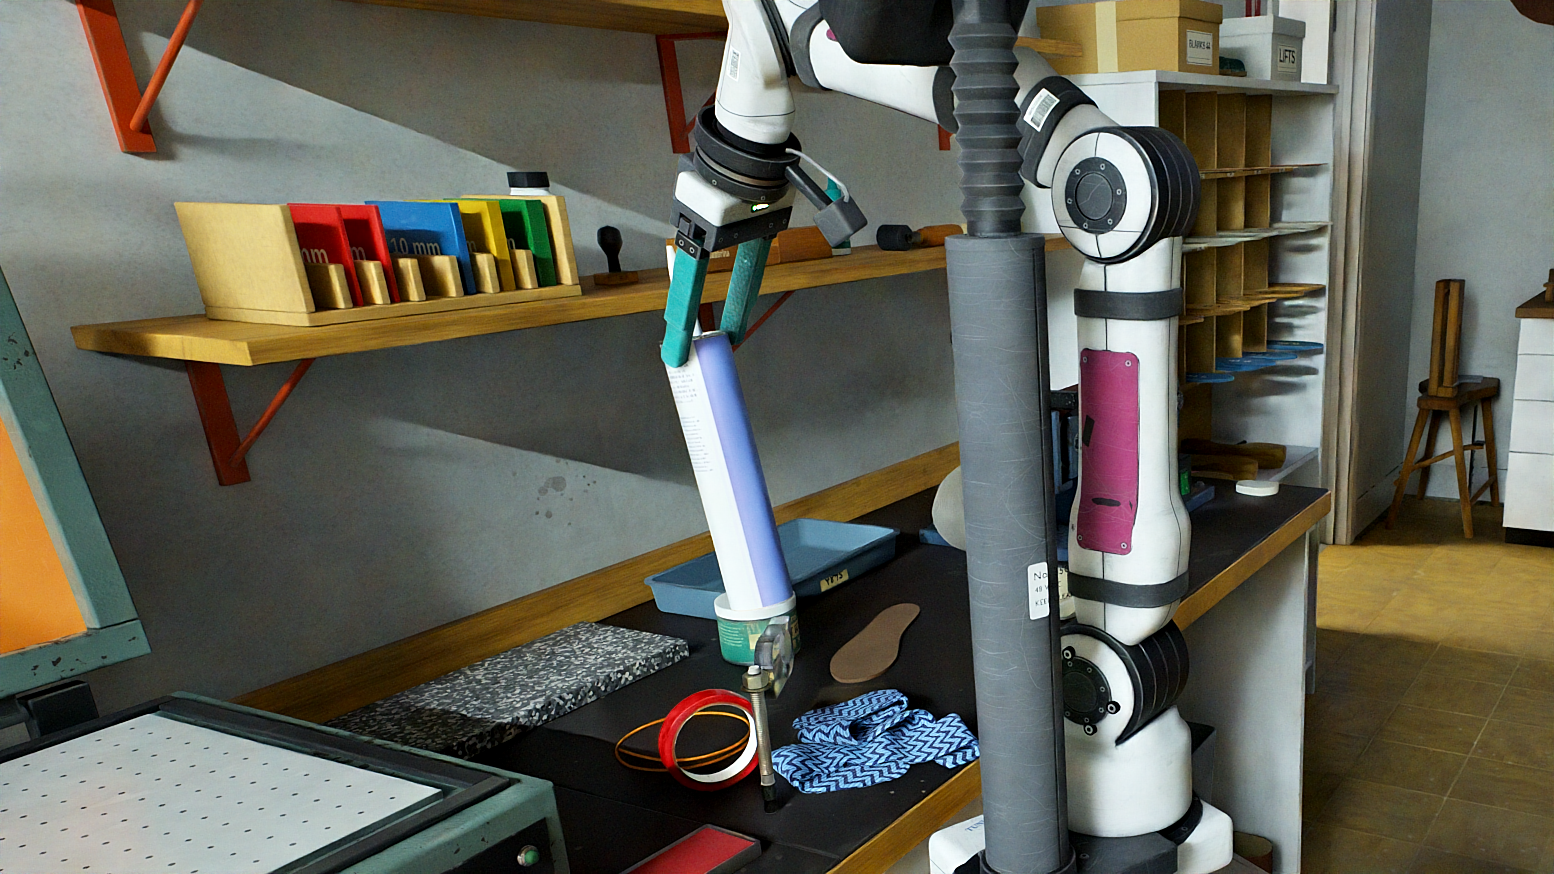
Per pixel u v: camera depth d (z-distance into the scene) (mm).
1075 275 2389
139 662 1249
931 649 1541
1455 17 4896
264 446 1318
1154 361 752
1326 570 4606
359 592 1422
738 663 1507
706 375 980
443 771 938
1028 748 746
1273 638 2327
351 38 1347
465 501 1519
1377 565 4647
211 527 1286
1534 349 4539
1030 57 744
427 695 1394
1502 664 3742
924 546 1948
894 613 1654
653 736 1330
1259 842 2415
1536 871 2690
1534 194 4956
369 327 1151
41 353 1153
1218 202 2911
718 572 1792
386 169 1392
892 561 1880
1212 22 2418
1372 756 3200
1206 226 2771
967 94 638
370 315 1191
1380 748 3242
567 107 1576
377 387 1411
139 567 1238
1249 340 3151
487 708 1356
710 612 1651
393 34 1384
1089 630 815
